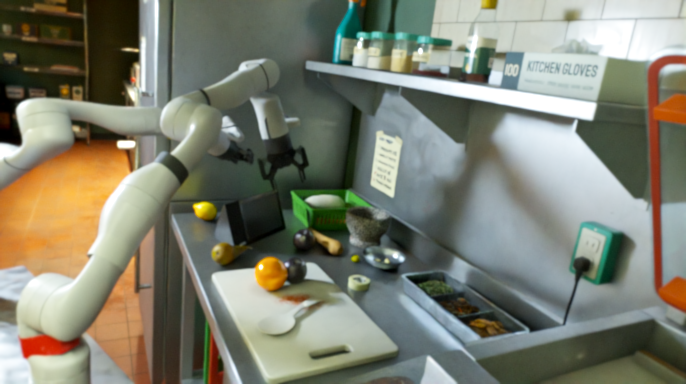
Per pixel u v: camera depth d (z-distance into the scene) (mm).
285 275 1145
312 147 1882
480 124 1277
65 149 1009
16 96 5784
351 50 1620
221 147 1336
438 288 1244
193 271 1260
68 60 6194
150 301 1849
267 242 1492
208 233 1508
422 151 1509
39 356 779
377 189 1758
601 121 706
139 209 848
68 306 747
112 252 807
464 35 1329
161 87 1581
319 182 1941
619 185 936
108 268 803
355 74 1339
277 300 1121
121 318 2535
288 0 1678
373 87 1742
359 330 1036
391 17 1659
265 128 1275
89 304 776
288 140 1307
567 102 733
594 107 693
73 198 4232
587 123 765
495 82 1209
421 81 1065
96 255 793
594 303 988
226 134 1354
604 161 812
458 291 1263
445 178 1410
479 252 1288
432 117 1262
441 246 1408
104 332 2401
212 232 1520
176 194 1702
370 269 1385
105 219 828
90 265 783
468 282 1302
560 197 1057
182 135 962
